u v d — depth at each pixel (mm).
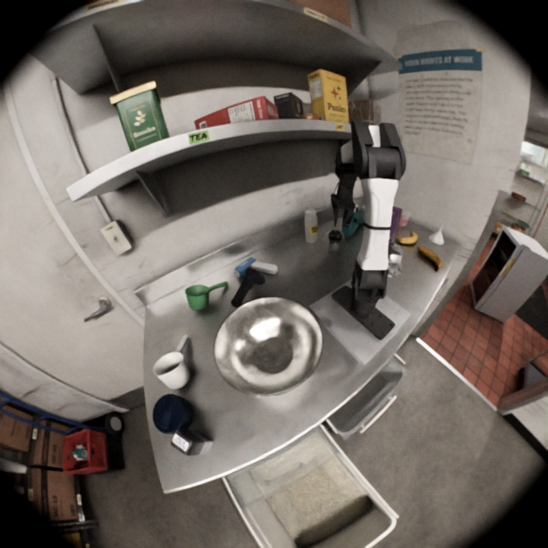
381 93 517
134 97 166
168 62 219
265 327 450
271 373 363
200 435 245
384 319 387
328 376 336
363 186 283
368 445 654
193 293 571
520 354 531
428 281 472
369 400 525
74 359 521
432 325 1130
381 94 521
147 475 552
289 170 669
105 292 521
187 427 261
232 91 378
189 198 536
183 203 534
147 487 480
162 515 342
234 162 544
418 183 672
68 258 372
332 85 342
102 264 460
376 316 400
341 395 297
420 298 431
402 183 758
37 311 331
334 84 341
